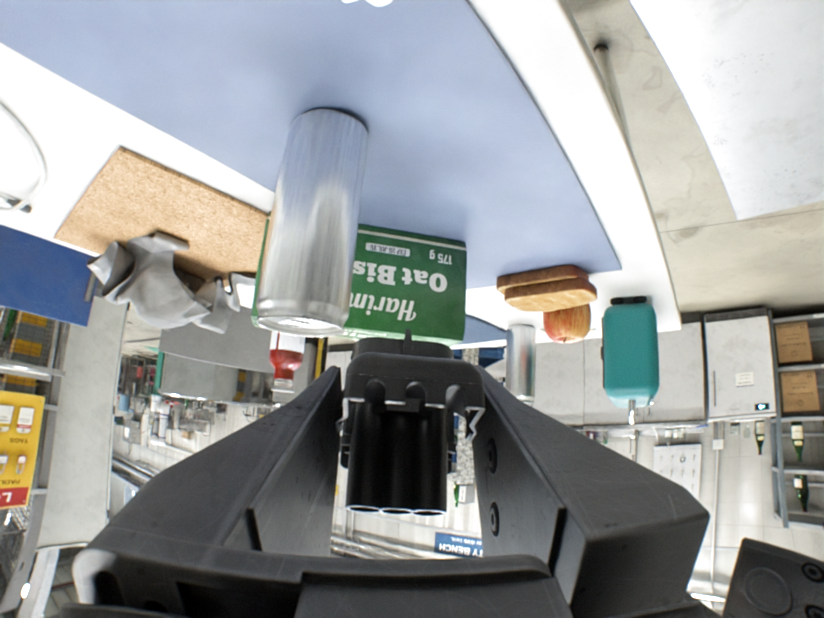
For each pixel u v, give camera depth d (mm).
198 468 66
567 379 3696
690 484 3354
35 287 825
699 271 2442
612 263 527
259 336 1421
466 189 393
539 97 276
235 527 53
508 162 347
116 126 307
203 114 296
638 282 598
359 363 98
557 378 3750
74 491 2359
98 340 2689
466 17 211
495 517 91
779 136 307
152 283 558
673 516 52
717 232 1932
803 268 2190
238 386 2989
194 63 243
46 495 2128
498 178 371
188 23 209
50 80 248
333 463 111
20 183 386
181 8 198
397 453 120
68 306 888
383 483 116
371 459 118
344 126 289
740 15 214
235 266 621
